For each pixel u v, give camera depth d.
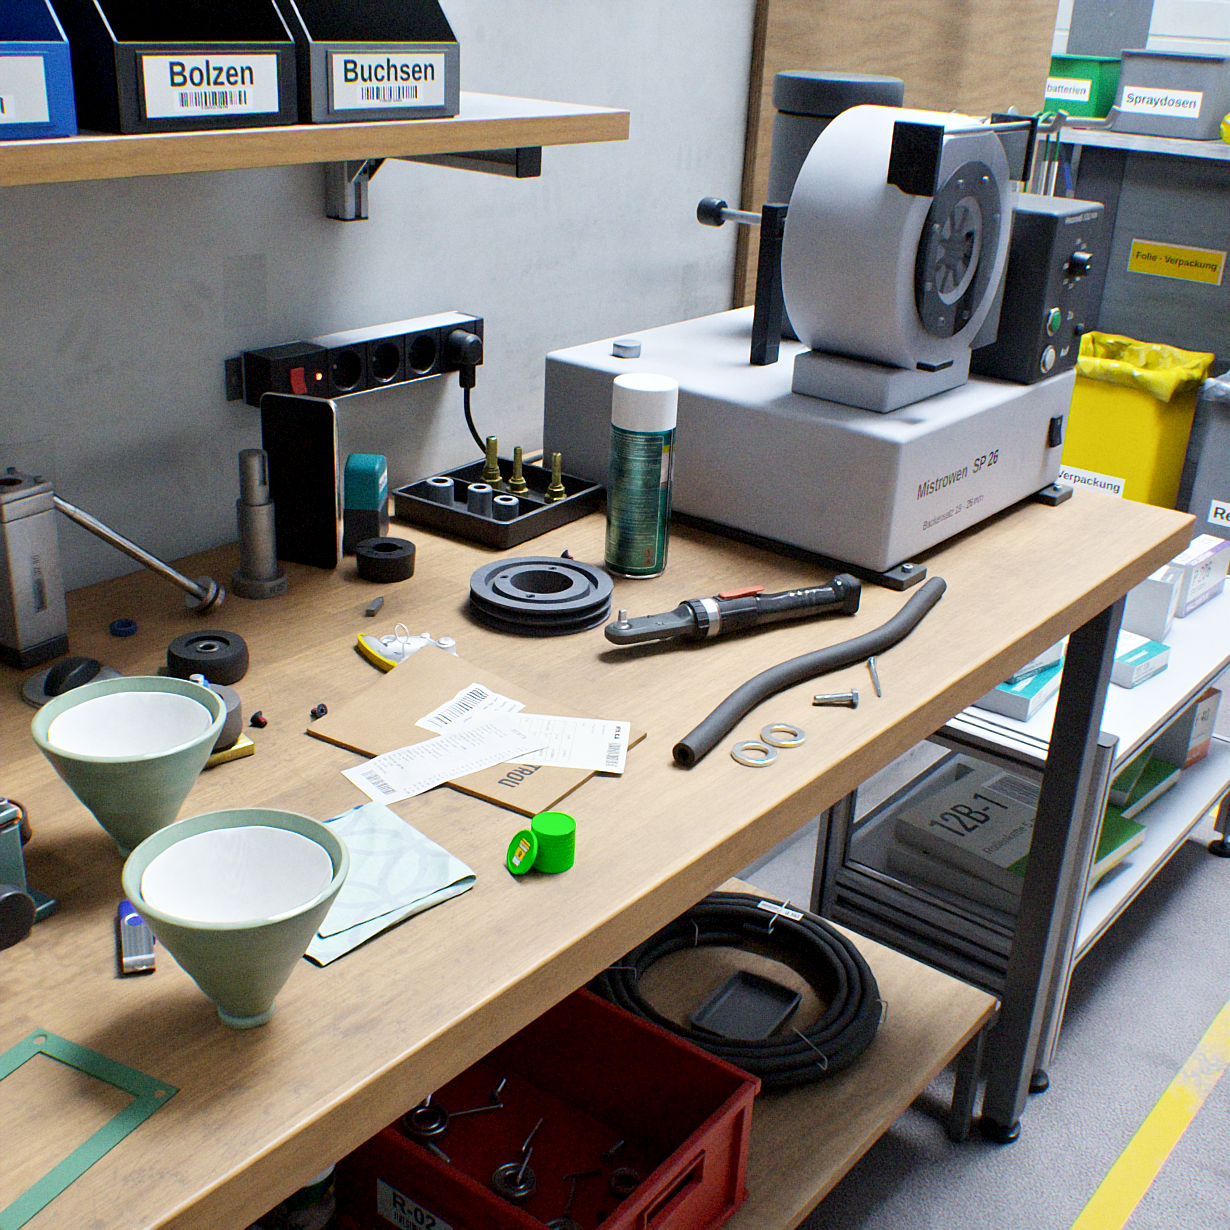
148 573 1.383
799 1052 1.743
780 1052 1.737
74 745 0.936
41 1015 0.803
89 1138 0.720
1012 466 1.611
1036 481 1.680
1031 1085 2.118
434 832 0.992
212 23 1.084
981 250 1.489
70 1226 0.671
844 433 1.414
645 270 1.875
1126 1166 1.993
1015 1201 1.927
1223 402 3.745
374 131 1.107
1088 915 2.147
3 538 1.139
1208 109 3.721
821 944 1.934
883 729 1.164
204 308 1.371
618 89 1.736
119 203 1.272
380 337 1.492
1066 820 1.820
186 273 1.345
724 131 1.922
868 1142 1.688
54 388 1.274
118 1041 0.787
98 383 1.306
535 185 1.672
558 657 1.256
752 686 1.180
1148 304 4.176
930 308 1.431
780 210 1.549
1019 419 1.589
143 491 1.375
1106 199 4.164
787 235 1.422
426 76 1.142
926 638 1.330
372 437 1.585
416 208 1.541
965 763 2.483
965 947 2.122
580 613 1.305
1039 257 1.539
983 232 1.481
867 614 1.375
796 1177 1.620
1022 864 2.138
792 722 1.166
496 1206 1.340
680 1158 1.404
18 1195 0.687
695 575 1.444
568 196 1.721
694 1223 1.497
